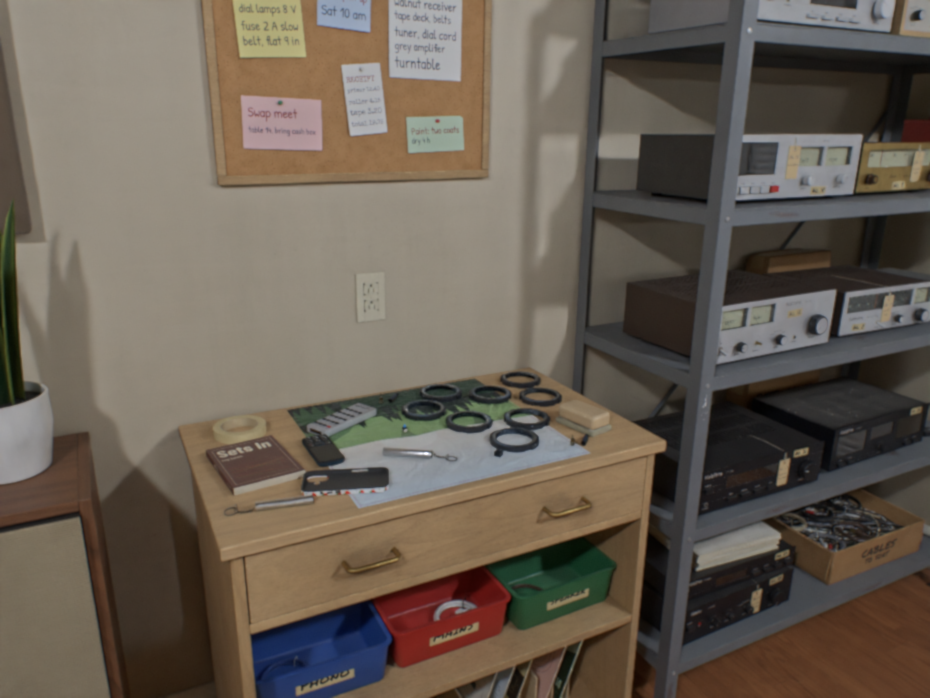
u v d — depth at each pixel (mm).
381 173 1570
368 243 1619
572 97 1756
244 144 1428
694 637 1847
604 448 1422
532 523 1370
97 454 1475
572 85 1747
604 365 2038
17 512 1099
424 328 1742
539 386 1755
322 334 1627
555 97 1735
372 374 1712
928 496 2420
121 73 1314
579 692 1763
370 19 1477
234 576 1118
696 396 1563
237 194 1463
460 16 1560
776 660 2013
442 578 1605
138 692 1659
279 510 1187
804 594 2057
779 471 1805
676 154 1597
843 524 2270
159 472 1544
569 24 1699
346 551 1196
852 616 2196
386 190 1604
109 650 1223
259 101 1422
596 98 1733
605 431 1492
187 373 1514
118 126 1334
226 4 1350
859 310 1857
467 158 1660
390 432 1485
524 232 1798
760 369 1627
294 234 1537
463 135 1640
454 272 1738
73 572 1141
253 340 1559
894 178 1765
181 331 1485
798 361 1682
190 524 1607
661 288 1750
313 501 1201
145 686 1663
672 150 1606
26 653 1142
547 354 1935
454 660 1445
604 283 1958
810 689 1910
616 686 1671
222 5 1348
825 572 2086
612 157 1858
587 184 1806
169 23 1327
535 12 1652
